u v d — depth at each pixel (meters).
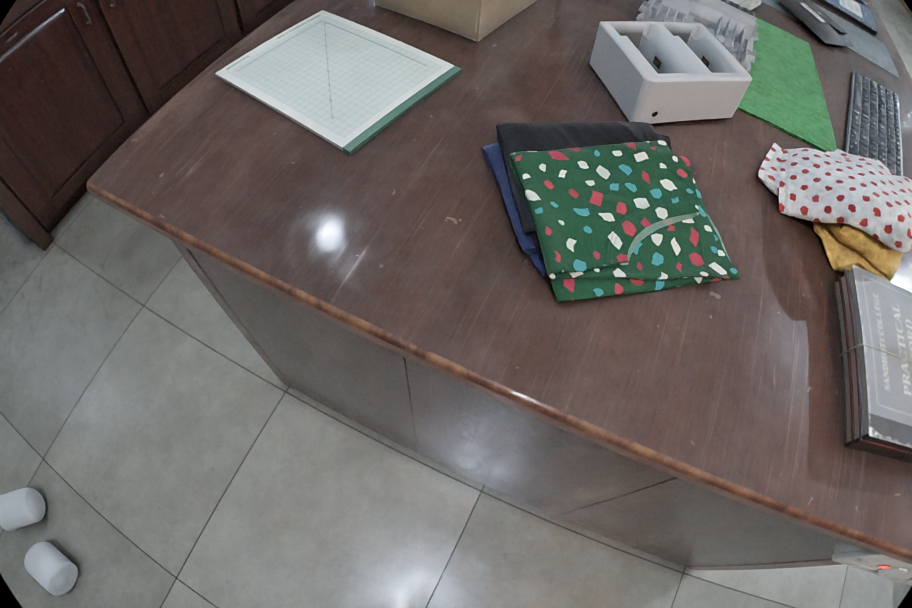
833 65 0.771
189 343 1.336
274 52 0.619
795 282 0.483
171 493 1.122
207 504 1.120
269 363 1.141
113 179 0.501
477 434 0.795
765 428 0.399
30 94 1.144
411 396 0.777
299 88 0.578
